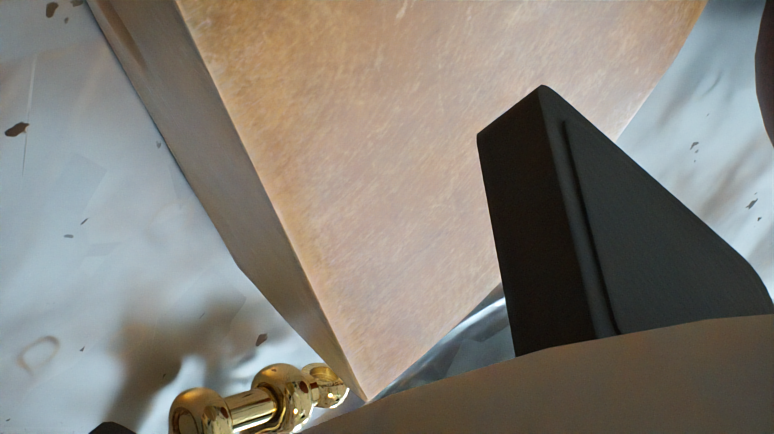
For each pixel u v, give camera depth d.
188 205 0.185
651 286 0.071
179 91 0.137
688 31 0.172
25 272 0.175
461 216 0.165
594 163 0.075
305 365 0.230
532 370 0.051
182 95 0.137
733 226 0.299
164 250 0.188
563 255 0.067
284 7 0.120
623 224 0.073
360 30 0.128
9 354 0.183
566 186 0.071
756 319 0.051
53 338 0.187
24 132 0.159
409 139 0.146
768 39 0.222
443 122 0.148
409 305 0.172
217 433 0.205
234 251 0.187
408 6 0.131
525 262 0.069
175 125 0.154
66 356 0.191
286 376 0.215
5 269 0.172
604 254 0.069
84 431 0.205
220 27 0.117
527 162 0.073
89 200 0.173
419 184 0.153
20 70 0.153
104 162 0.170
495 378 0.051
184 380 0.212
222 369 0.216
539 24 0.148
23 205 0.167
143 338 0.199
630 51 0.165
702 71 0.245
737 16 0.240
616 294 0.067
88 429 0.205
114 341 0.195
